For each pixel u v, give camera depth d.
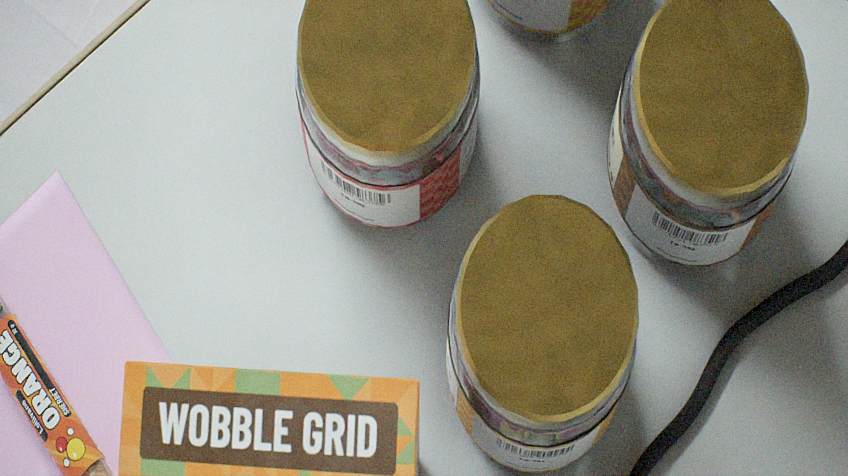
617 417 0.696
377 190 0.656
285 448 0.570
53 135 0.716
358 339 0.701
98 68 0.721
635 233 0.693
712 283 0.706
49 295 0.703
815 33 0.725
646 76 0.631
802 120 0.629
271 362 0.699
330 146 0.642
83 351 0.699
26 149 0.715
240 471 0.569
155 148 0.715
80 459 0.676
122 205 0.711
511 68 0.722
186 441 0.570
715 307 0.704
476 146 0.716
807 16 0.726
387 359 0.700
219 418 0.572
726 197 0.626
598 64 0.722
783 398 0.698
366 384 0.574
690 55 0.633
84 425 0.685
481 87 0.720
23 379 0.681
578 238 0.620
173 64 0.721
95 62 0.721
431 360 0.700
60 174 0.713
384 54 0.632
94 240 0.708
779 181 0.640
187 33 0.724
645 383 0.698
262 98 0.719
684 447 0.694
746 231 0.666
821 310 0.704
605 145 0.716
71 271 0.705
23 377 0.681
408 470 0.569
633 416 0.696
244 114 0.718
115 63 0.721
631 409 0.697
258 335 0.701
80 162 0.714
